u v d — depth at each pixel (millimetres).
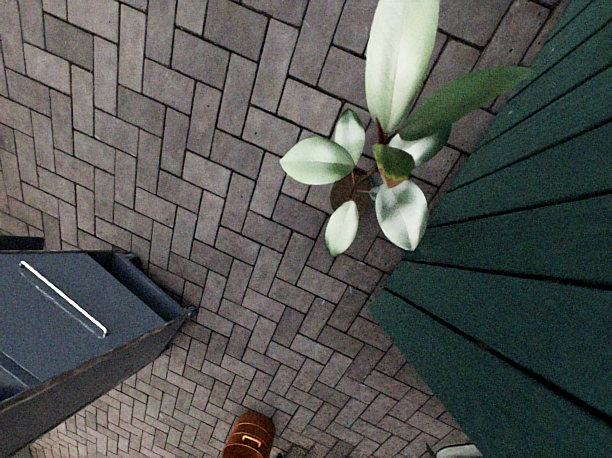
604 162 234
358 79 572
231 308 927
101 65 681
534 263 258
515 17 481
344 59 562
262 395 1085
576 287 208
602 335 176
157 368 1171
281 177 697
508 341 246
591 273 201
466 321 316
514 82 176
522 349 228
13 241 602
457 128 568
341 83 581
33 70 728
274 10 555
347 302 810
